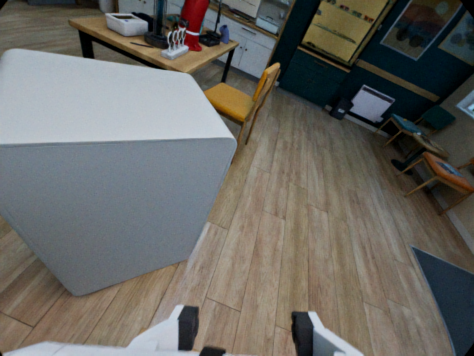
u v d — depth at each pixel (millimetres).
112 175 463
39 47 2118
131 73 600
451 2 2589
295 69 3279
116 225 613
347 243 1648
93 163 418
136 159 459
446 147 2939
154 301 970
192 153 525
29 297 842
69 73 501
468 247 2203
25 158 352
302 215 1697
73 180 427
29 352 82
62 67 508
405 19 2838
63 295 881
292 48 3394
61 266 648
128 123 447
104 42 1083
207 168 600
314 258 1442
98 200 502
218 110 1598
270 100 3218
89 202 494
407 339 1258
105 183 472
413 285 1574
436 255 1922
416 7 2734
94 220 552
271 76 1466
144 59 1051
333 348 100
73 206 481
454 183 2212
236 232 1379
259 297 1140
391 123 3732
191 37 1283
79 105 435
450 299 1595
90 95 470
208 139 512
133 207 584
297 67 3254
